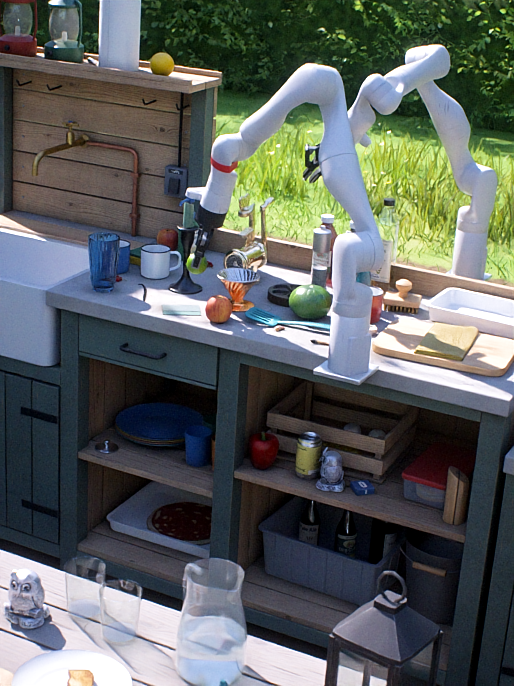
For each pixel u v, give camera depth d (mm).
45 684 2191
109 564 3834
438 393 3140
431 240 8706
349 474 3540
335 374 3114
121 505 4033
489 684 3357
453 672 3397
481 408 3099
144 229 4111
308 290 3462
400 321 3464
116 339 3576
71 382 3700
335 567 3642
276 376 3713
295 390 3740
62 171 4190
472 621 3326
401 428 3580
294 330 3412
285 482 3490
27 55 4006
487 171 3751
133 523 4008
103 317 3532
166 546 3891
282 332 3393
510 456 3105
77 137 4126
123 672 2218
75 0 3886
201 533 3948
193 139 3877
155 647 2325
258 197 9420
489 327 3458
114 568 3829
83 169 4151
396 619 2005
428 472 3423
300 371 3345
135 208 4083
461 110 3639
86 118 4090
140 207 4094
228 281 3488
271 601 3647
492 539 3279
